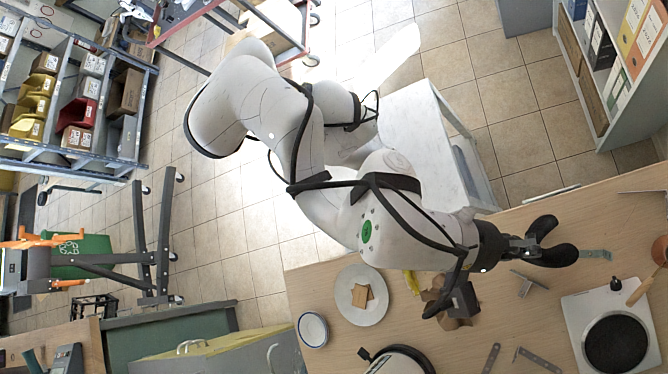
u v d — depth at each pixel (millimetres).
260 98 311
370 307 700
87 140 1203
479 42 1860
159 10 1051
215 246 1559
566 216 760
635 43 819
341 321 692
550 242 747
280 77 349
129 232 1542
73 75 1244
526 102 1777
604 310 659
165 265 1403
